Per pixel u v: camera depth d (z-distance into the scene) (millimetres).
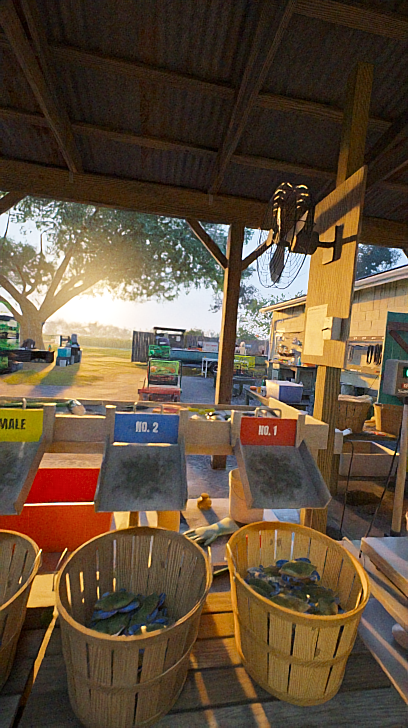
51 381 8324
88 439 1264
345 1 1833
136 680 854
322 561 1218
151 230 8069
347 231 1551
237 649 1059
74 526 1445
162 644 789
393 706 939
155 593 1110
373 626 1373
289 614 862
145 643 763
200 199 3088
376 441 4842
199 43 2075
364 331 6699
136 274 13945
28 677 944
